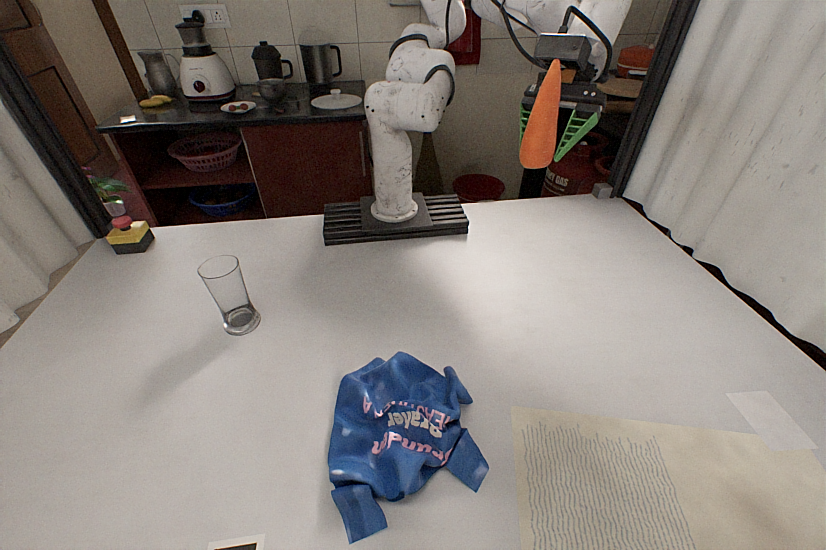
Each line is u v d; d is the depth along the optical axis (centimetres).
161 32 167.8
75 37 286.4
